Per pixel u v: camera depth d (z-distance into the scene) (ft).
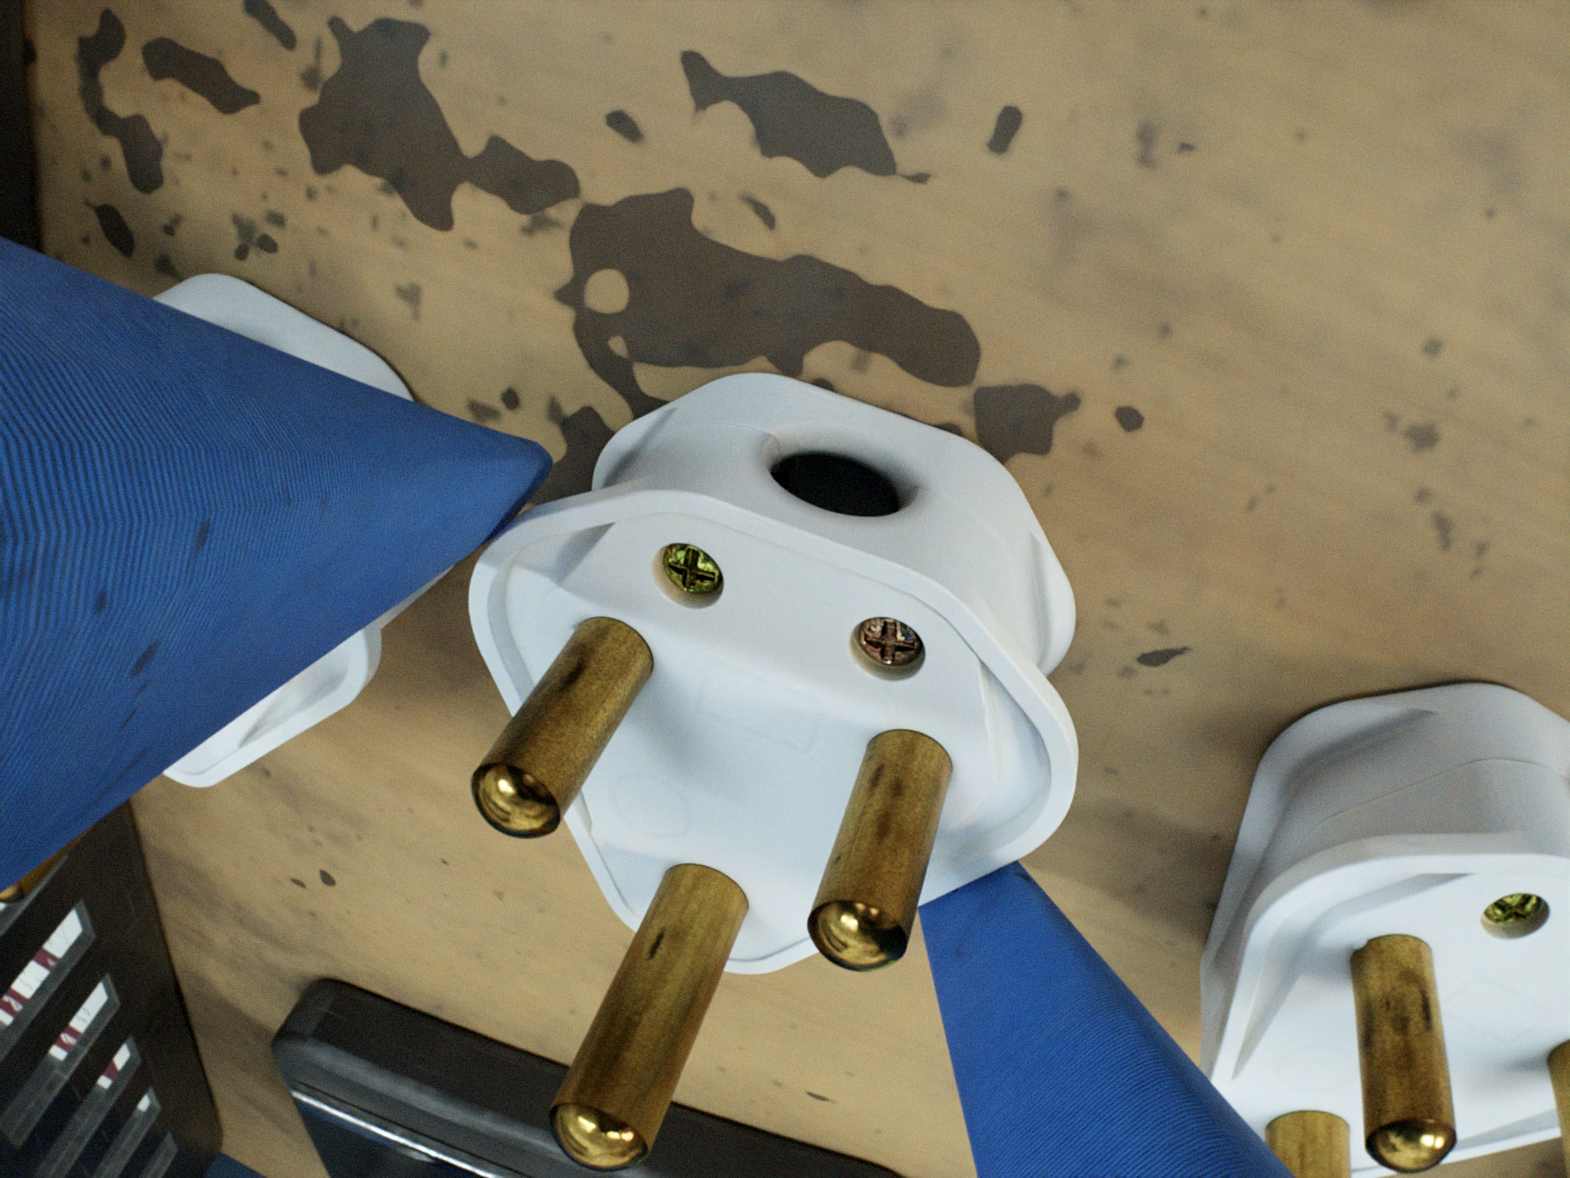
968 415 0.312
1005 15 0.252
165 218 0.351
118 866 0.567
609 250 0.315
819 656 0.279
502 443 0.247
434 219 0.325
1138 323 0.284
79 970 0.551
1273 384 0.282
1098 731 0.359
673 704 0.303
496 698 0.432
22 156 0.341
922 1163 0.541
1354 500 0.292
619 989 0.301
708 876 0.334
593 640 0.284
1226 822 0.365
